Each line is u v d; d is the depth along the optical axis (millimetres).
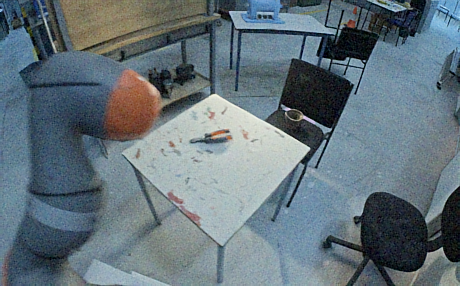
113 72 334
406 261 937
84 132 355
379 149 2097
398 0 4787
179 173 970
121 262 1370
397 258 952
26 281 314
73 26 1209
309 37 3927
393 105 2630
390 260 954
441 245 938
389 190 1776
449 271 894
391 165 1962
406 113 2537
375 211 1134
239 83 2735
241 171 985
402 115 2501
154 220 1585
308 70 1475
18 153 1940
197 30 1912
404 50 4119
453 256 760
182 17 1693
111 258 1381
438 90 3077
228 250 1463
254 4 2100
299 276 1346
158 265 1377
